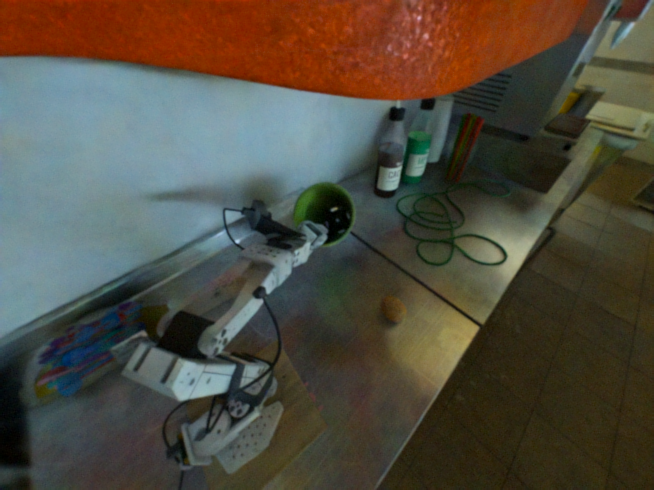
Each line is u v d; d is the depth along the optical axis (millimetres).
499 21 204
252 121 497
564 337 1368
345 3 148
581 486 948
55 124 315
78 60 301
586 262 1751
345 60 170
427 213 679
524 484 955
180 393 157
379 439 338
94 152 356
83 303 433
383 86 186
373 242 606
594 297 1548
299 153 626
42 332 410
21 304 388
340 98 624
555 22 347
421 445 1042
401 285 517
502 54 250
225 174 516
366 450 329
